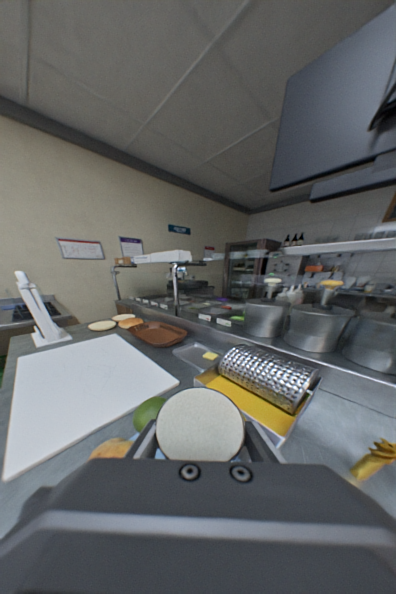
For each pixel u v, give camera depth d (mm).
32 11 631
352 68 329
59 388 351
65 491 52
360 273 2146
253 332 636
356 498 50
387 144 332
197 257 2396
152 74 838
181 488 53
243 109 1026
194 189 1933
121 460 65
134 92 923
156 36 701
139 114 1055
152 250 1898
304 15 646
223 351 523
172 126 1145
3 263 1181
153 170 1575
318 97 371
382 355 400
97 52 752
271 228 2676
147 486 54
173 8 626
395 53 295
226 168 1631
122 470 60
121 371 408
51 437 249
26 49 737
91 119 1087
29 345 574
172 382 368
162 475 58
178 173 1711
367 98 329
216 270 2782
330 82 353
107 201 1460
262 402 317
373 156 350
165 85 889
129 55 763
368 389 299
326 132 381
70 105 994
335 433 262
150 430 103
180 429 104
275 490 53
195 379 322
